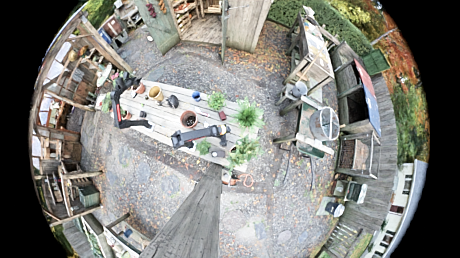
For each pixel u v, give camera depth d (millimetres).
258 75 2058
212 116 1079
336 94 2173
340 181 1740
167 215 1626
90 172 1207
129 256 668
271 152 1876
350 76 1620
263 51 2170
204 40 2135
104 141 1706
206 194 303
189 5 1337
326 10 1059
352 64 1524
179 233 116
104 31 1046
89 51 637
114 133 1751
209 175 541
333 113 1099
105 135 1726
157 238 87
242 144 688
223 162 1030
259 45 2192
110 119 1786
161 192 1683
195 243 108
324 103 2082
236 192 1757
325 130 1394
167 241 91
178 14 1502
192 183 1742
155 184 1699
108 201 1504
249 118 884
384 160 907
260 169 1830
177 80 1968
